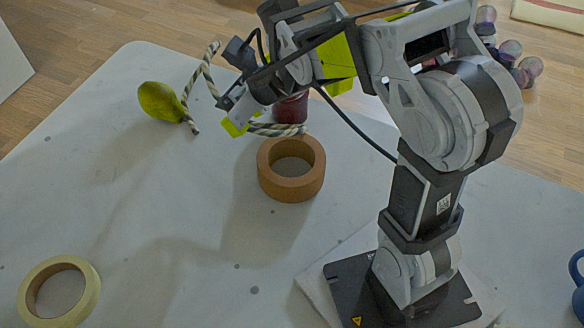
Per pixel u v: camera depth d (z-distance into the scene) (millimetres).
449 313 562
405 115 332
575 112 1805
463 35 343
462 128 300
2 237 647
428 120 312
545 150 1686
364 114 1786
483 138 305
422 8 361
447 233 437
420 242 424
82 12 2171
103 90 827
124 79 845
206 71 672
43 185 701
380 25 317
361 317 558
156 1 2229
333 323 562
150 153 741
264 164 668
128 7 2198
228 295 600
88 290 576
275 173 659
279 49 512
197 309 588
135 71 859
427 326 552
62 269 614
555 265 629
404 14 385
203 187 702
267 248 641
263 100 602
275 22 485
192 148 748
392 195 424
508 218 674
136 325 575
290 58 368
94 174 715
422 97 312
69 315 557
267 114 795
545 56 2009
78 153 740
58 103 1808
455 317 559
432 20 314
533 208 685
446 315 560
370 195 696
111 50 2005
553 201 692
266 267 624
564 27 2104
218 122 783
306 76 468
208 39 2055
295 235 654
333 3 498
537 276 619
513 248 644
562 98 1852
